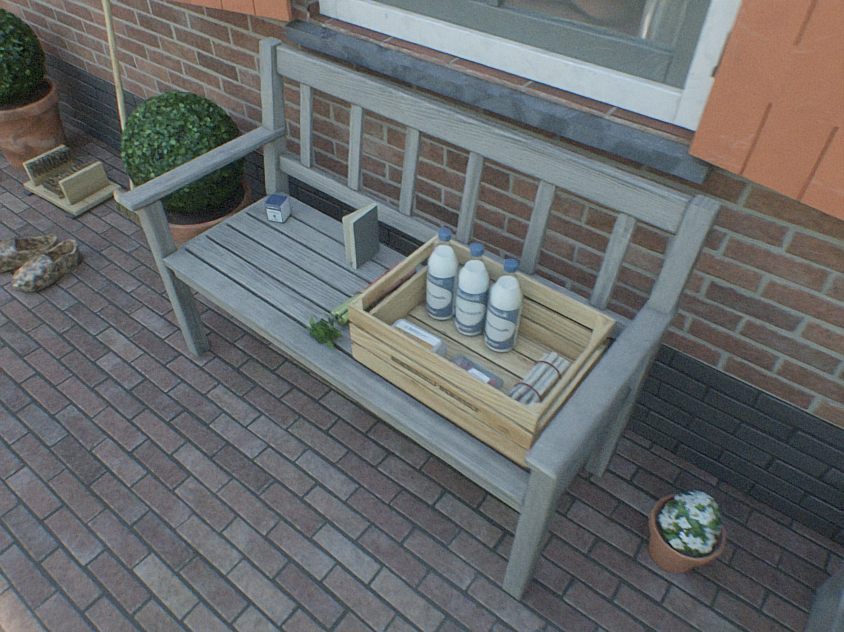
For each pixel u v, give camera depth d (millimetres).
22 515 1715
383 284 1481
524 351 1561
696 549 1502
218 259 1817
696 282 1494
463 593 1579
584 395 1213
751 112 1129
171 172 1765
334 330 1567
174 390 2030
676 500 1542
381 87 1621
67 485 1781
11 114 2692
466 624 1525
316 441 1896
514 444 1302
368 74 1772
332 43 1723
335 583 1593
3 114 2681
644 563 1637
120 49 2535
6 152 2865
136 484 1787
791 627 1526
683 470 1838
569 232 1646
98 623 1518
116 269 2454
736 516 1734
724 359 1571
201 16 2091
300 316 1653
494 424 1307
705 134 1213
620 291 1650
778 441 1609
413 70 1601
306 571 1615
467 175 1580
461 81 1543
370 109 1676
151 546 1658
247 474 1812
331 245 1869
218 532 1687
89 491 1770
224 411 1973
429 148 1784
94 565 1619
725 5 1175
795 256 1314
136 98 2677
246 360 2126
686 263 1297
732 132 1172
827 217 1230
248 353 2148
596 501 1763
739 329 1496
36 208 2739
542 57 1464
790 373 1474
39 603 1549
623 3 3648
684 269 1306
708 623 1531
